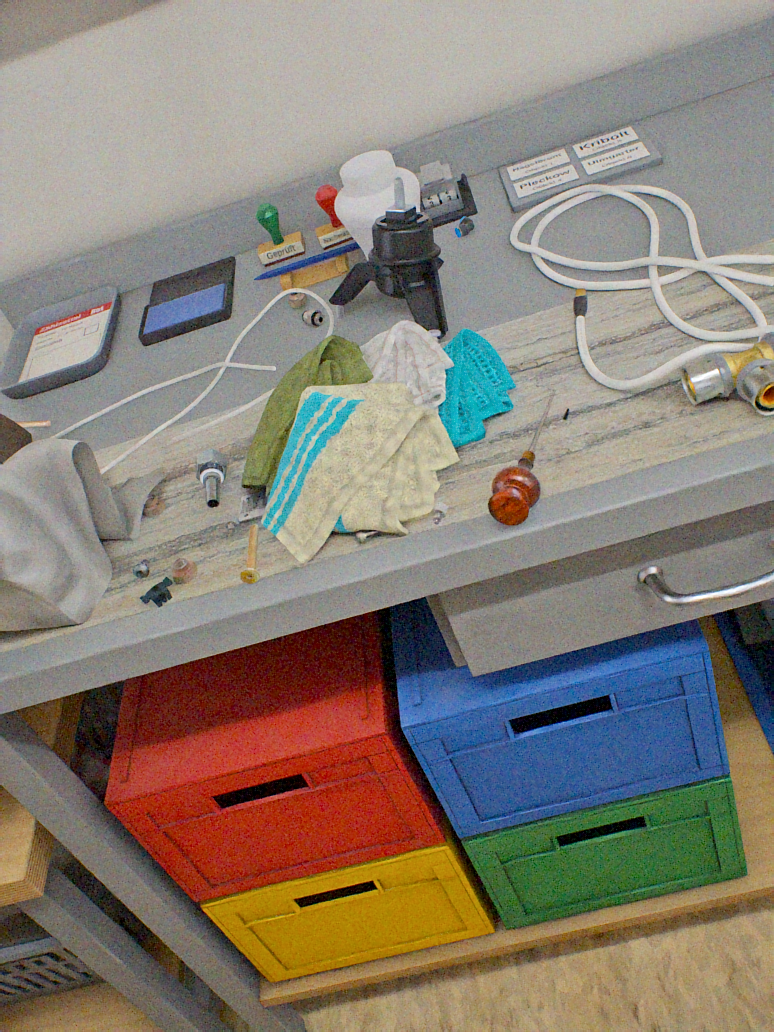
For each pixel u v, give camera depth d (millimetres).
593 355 890
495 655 894
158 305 1209
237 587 814
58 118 1179
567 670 963
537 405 863
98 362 1147
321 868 1129
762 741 1344
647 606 868
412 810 1069
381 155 1056
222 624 799
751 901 1376
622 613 872
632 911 1234
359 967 1289
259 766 998
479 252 1092
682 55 1160
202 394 1044
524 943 1250
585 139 1194
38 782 963
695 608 875
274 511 840
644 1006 1321
